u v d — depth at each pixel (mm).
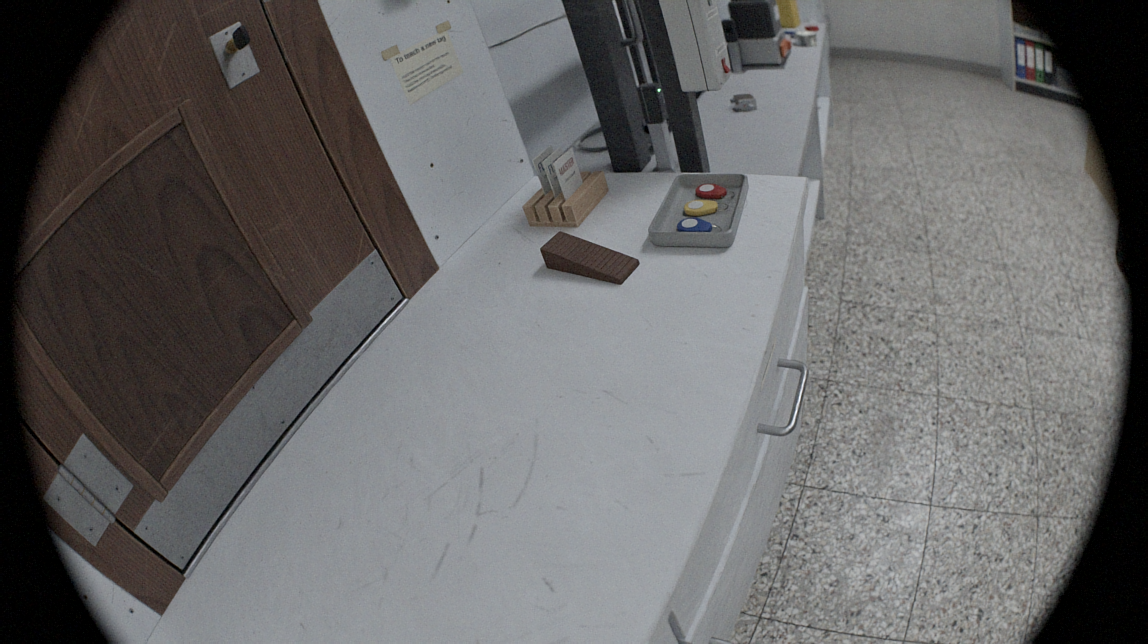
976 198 1442
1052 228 1182
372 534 390
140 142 312
